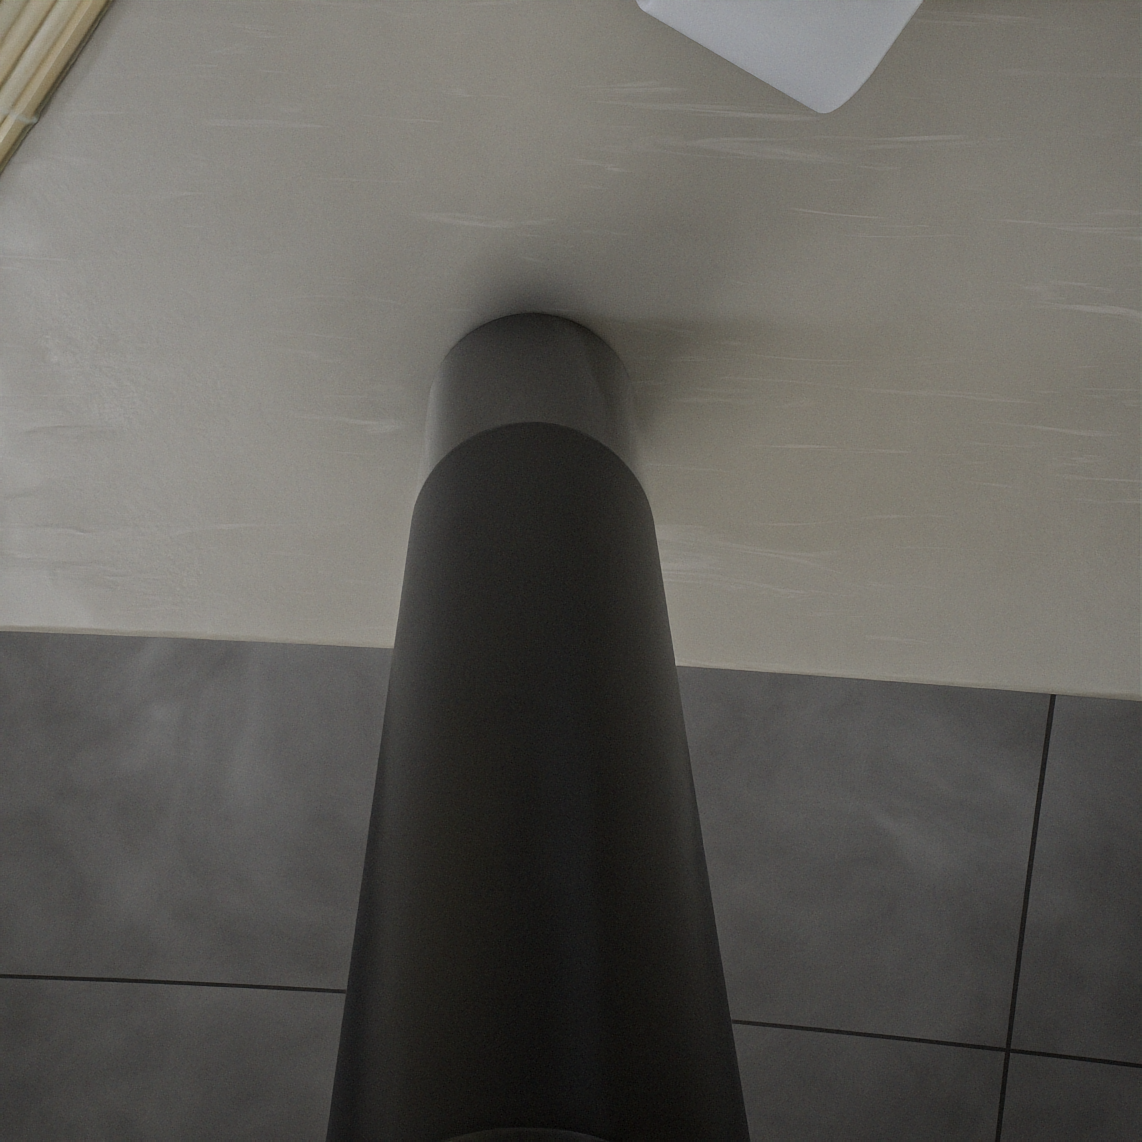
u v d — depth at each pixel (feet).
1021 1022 4.382
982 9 1.188
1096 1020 4.365
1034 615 1.334
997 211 1.233
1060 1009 4.362
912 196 1.233
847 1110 4.503
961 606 1.336
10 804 4.363
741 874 4.303
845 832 4.245
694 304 1.269
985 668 1.352
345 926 4.426
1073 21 1.188
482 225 1.259
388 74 1.226
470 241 1.263
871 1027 4.419
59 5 1.195
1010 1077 4.436
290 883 4.394
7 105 1.222
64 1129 4.675
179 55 1.231
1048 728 4.117
